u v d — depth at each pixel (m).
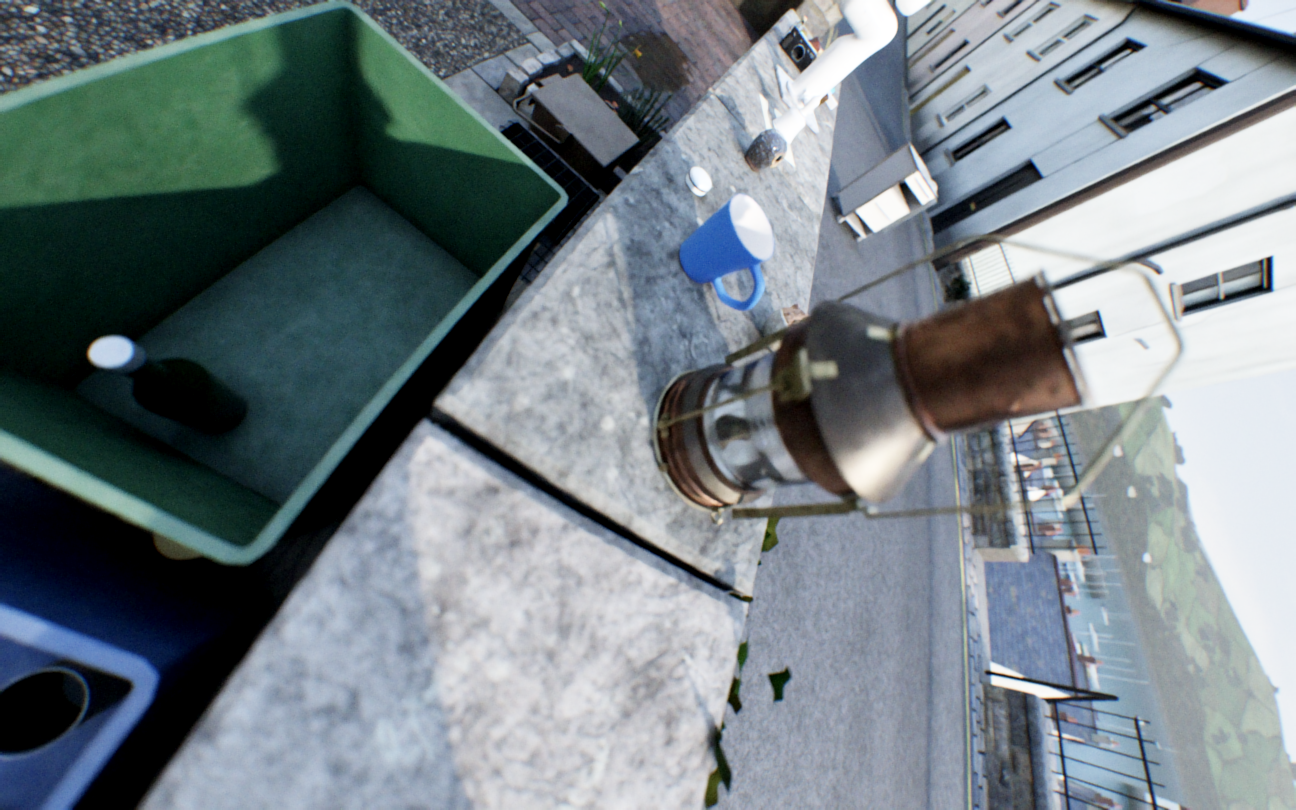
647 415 0.417
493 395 0.321
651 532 0.384
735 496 0.386
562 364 0.370
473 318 0.528
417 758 0.216
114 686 0.309
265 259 0.537
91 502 0.365
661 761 0.313
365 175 0.636
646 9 2.618
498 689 0.258
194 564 0.394
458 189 0.593
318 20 0.387
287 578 0.464
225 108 0.359
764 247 0.491
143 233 0.358
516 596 0.286
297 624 0.203
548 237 1.508
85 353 0.368
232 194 0.433
